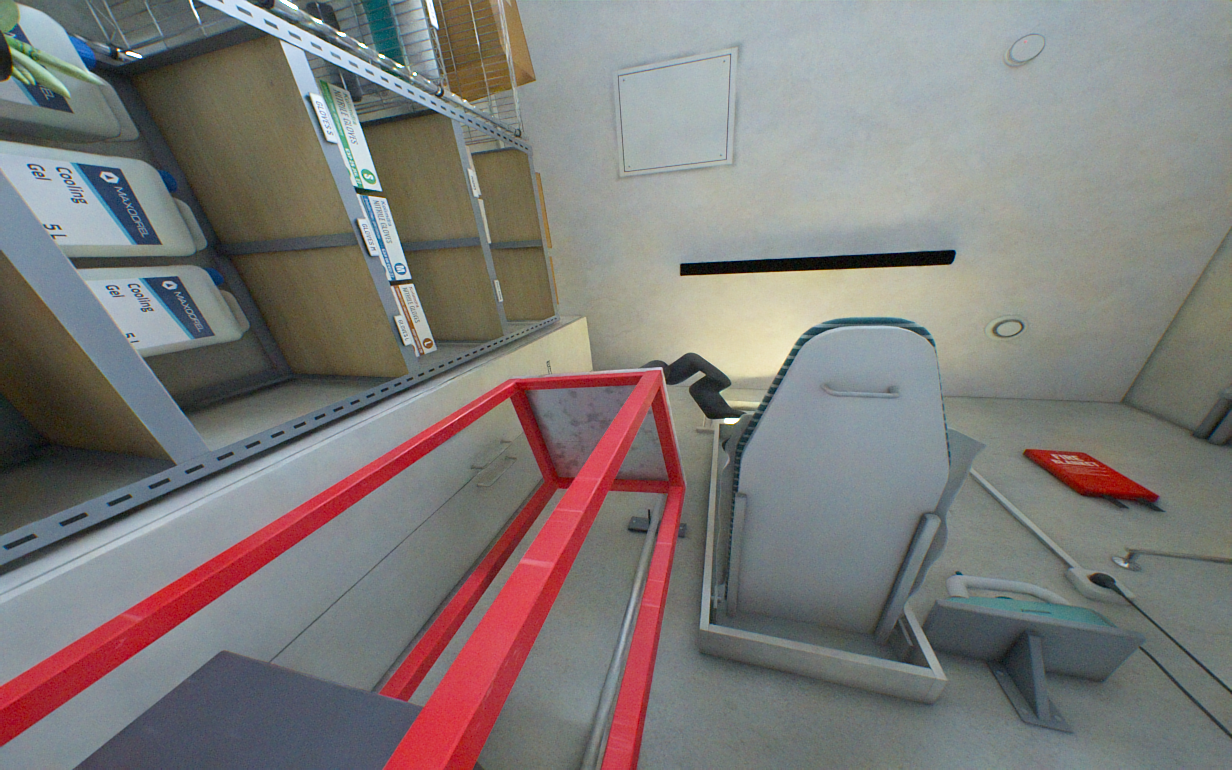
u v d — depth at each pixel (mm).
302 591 651
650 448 753
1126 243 1618
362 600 764
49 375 569
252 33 652
